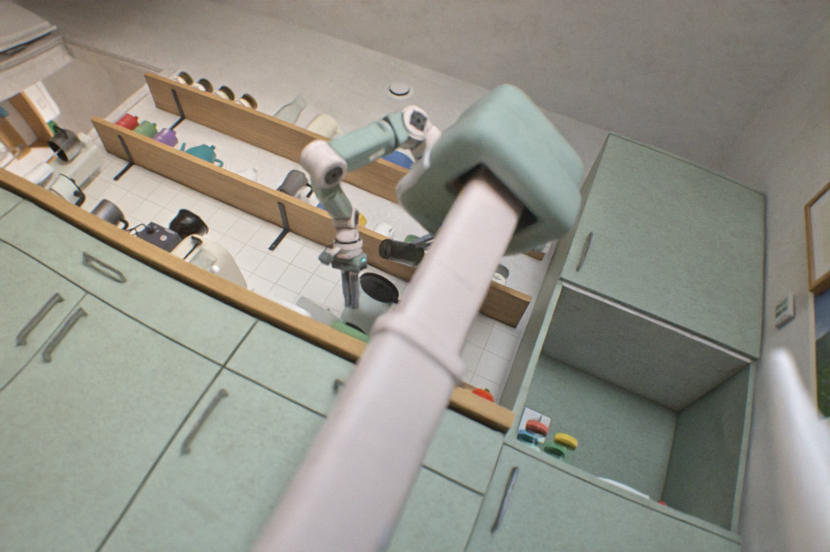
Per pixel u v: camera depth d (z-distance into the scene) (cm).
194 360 102.5
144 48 256.0
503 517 102.1
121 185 199.5
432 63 258.1
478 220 83.0
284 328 109.7
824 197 122.4
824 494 32.5
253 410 97.8
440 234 81.3
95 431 92.0
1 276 109.0
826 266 110.6
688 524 103.0
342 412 61.2
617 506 104.8
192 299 110.5
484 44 237.6
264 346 105.6
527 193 85.0
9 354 98.7
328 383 102.2
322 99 240.6
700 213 156.4
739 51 187.7
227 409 97.5
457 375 70.1
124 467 89.0
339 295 178.8
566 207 86.6
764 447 110.5
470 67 250.5
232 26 271.4
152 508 85.6
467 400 99.9
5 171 123.9
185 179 197.7
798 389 40.4
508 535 100.2
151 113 226.4
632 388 164.8
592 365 164.4
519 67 239.1
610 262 142.2
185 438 93.5
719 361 134.7
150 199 196.5
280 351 105.3
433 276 74.8
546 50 226.7
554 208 86.0
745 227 155.0
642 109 228.4
